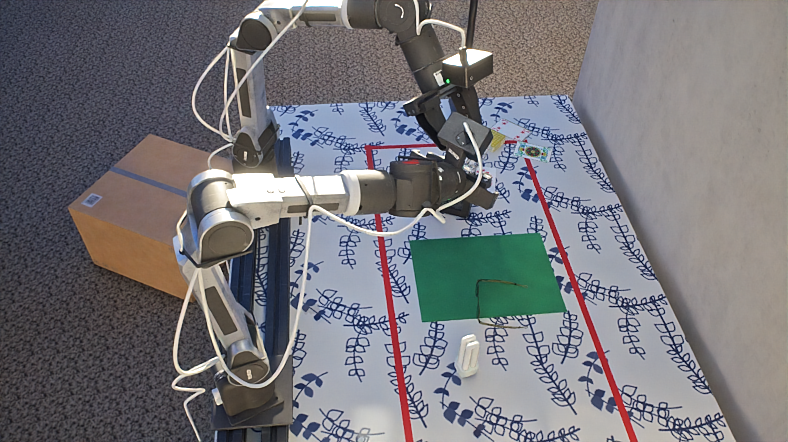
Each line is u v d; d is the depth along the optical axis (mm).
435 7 3933
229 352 920
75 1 3879
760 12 1019
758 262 1062
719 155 1152
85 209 2254
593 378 1152
